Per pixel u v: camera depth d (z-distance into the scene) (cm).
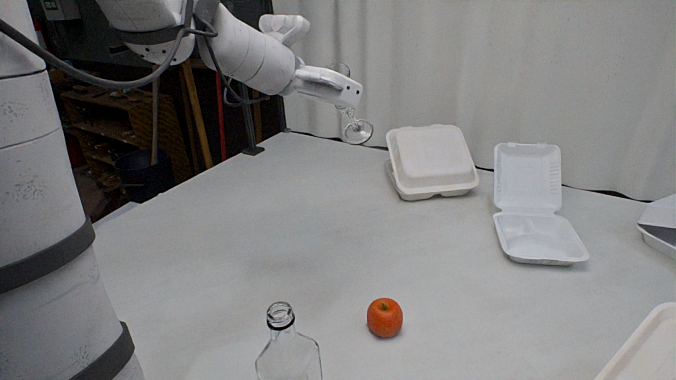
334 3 122.7
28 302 19.2
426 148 103.9
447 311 69.7
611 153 100.0
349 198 106.7
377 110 131.9
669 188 96.3
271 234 92.9
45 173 18.9
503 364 59.6
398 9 112.9
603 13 87.7
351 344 64.2
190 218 100.6
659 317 49.1
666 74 87.0
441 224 94.0
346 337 65.5
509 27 99.0
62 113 310.2
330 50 131.4
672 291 71.3
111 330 24.1
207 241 91.3
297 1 128.9
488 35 103.8
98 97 258.2
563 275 76.6
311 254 85.7
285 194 110.0
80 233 21.3
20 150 17.4
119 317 71.0
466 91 111.8
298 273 80.3
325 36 129.3
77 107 277.5
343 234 91.9
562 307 69.3
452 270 79.3
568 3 89.9
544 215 89.7
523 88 103.6
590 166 102.8
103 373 23.3
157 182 223.1
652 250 82.1
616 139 98.0
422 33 111.5
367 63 124.6
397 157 103.9
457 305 70.8
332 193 109.5
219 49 44.4
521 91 104.4
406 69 119.2
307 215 99.8
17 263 18.1
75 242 20.9
